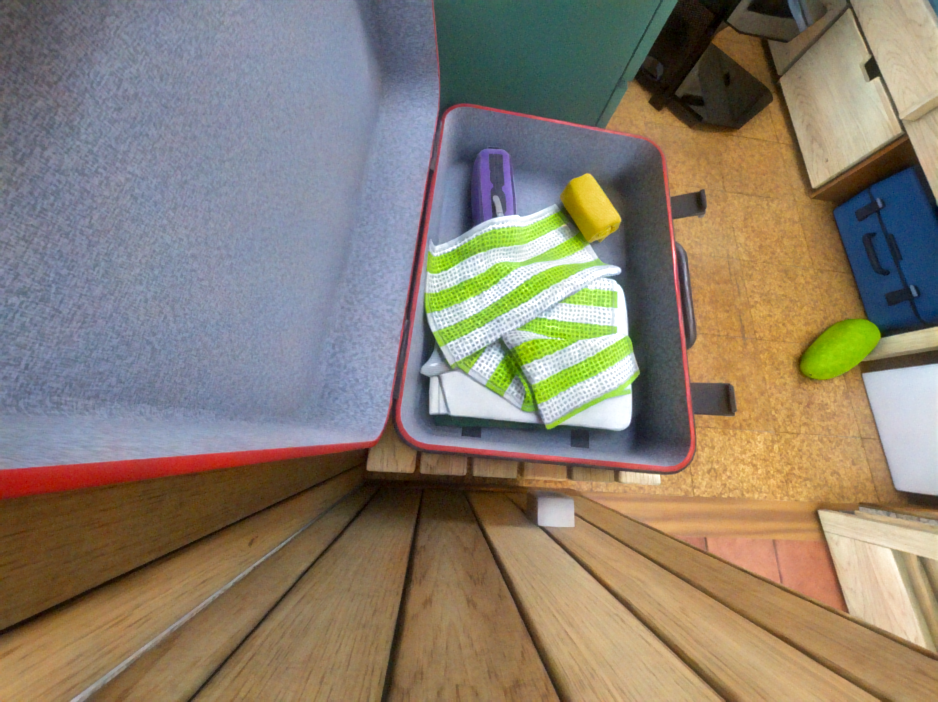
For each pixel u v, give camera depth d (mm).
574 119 481
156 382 140
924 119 915
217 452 96
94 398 118
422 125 372
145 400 136
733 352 984
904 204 1002
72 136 105
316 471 429
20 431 77
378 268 317
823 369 919
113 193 118
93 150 111
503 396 354
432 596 258
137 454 76
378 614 229
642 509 823
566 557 360
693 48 1083
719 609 266
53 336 105
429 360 364
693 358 963
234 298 179
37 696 131
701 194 413
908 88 953
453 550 360
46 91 98
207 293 162
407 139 365
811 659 209
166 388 145
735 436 908
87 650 150
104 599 156
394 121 371
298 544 349
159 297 138
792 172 1238
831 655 215
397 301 308
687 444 315
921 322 954
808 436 934
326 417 266
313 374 273
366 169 345
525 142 439
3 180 91
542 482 814
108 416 119
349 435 246
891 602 722
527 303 370
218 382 173
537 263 401
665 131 1221
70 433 85
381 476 775
